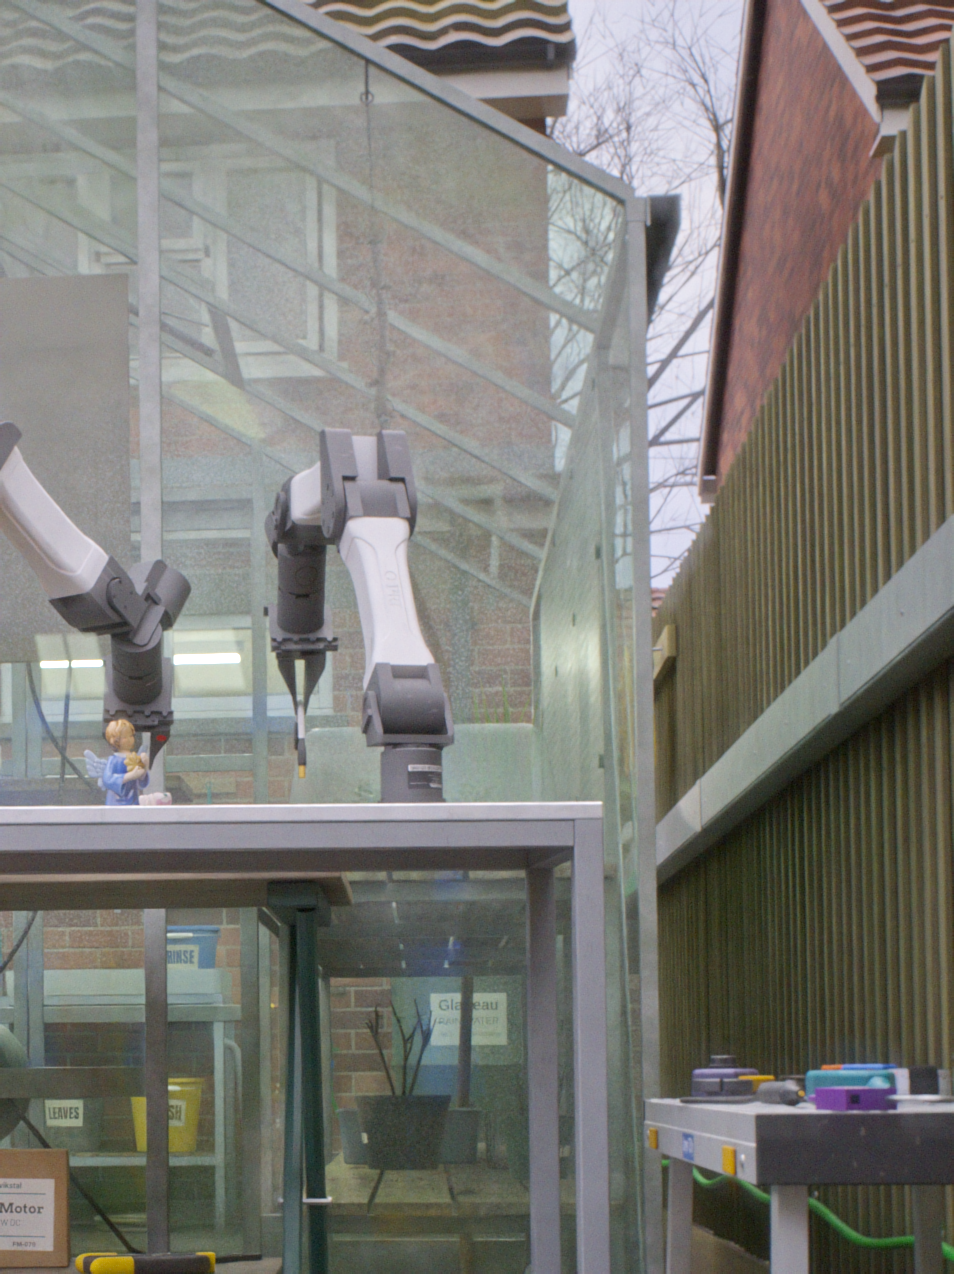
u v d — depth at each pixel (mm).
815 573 4554
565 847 2595
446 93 3554
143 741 3567
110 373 3619
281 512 3124
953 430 3342
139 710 3086
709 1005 6246
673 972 7157
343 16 13249
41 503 2904
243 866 2866
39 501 2902
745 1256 5586
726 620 5874
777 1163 1855
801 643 4690
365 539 2840
